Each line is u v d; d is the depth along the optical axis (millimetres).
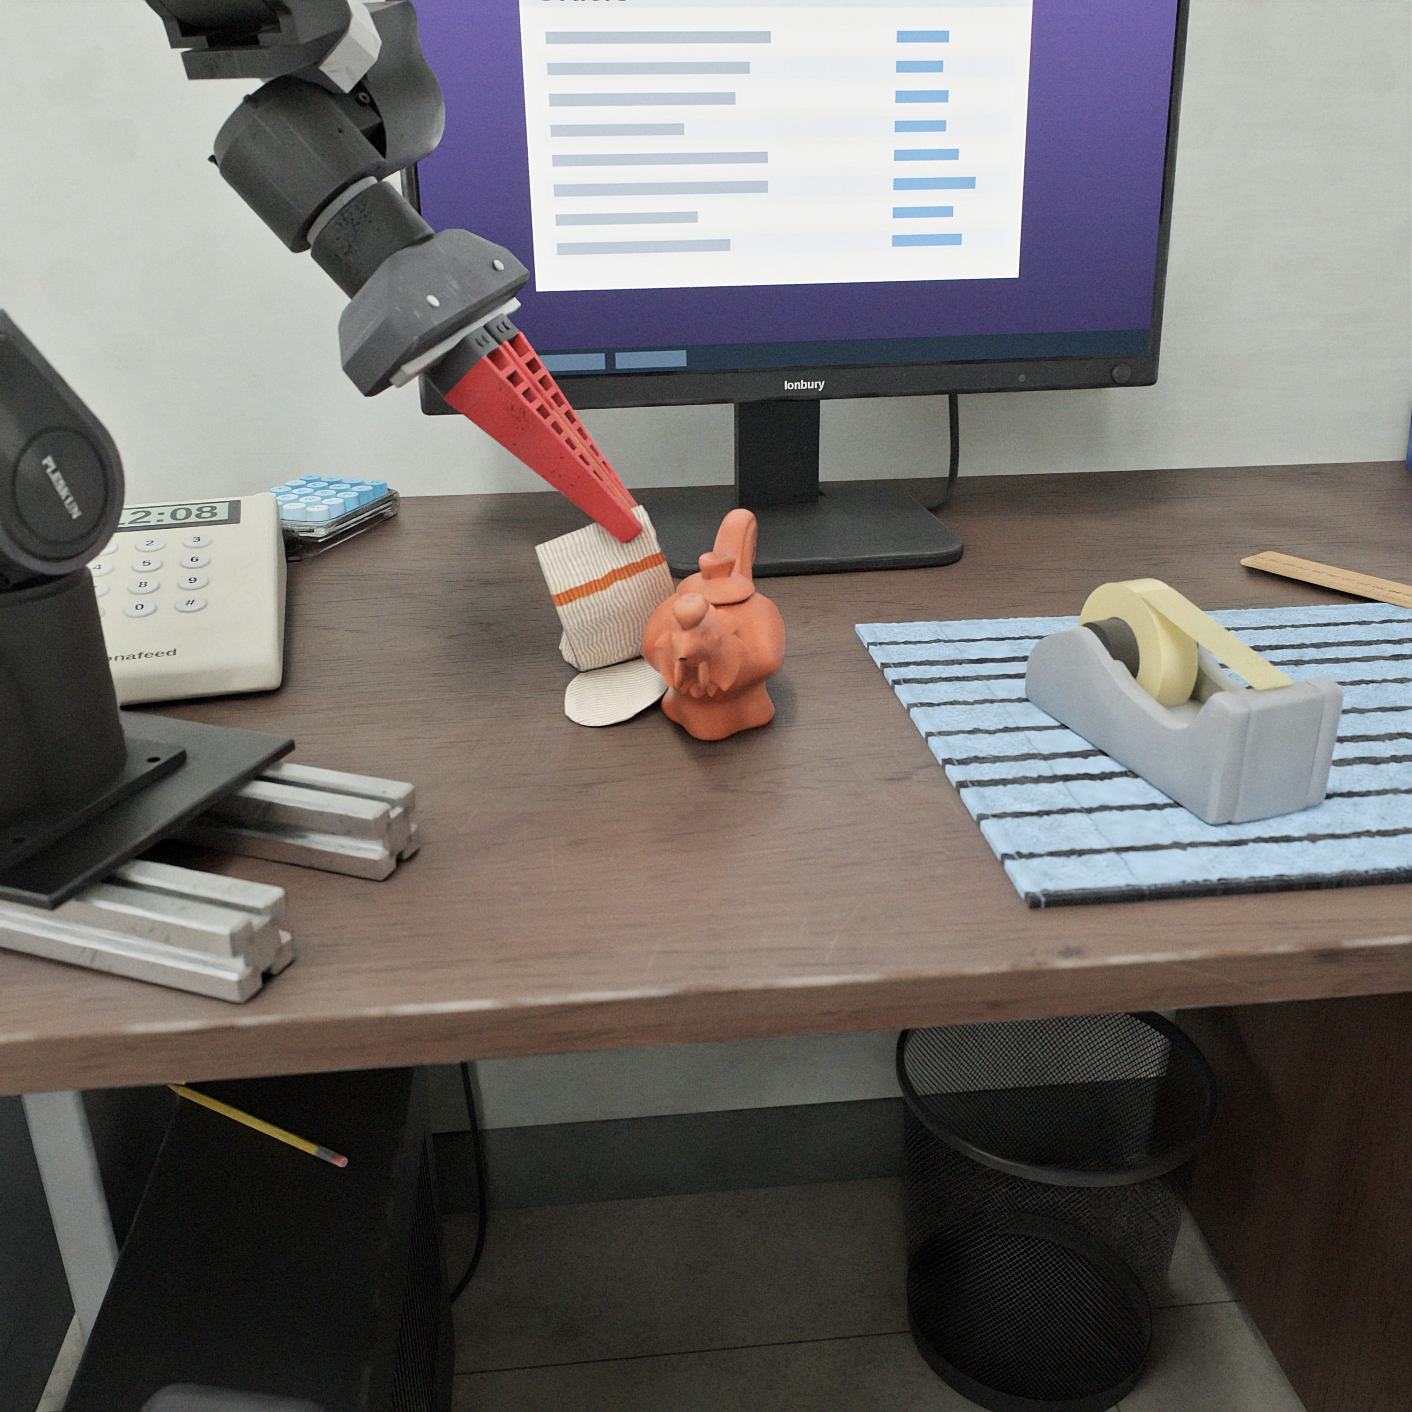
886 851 559
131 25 951
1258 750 554
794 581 884
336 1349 797
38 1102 933
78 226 997
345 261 602
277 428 1068
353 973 483
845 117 853
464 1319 1263
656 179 848
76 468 483
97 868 481
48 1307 1215
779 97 843
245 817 559
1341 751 632
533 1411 1173
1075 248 902
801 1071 1366
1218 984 495
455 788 616
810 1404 1176
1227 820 564
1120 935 500
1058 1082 1406
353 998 469
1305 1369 1128
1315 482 1105
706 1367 1212
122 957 477
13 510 462
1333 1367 1084
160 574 772
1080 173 887
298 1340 803
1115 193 894
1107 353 928
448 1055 473
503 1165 1367
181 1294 835
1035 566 908
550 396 638
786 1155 1400
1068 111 873
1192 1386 1189
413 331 571
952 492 1058
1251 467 1154
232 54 567
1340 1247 1065
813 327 892
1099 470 1152
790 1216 1377
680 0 817
